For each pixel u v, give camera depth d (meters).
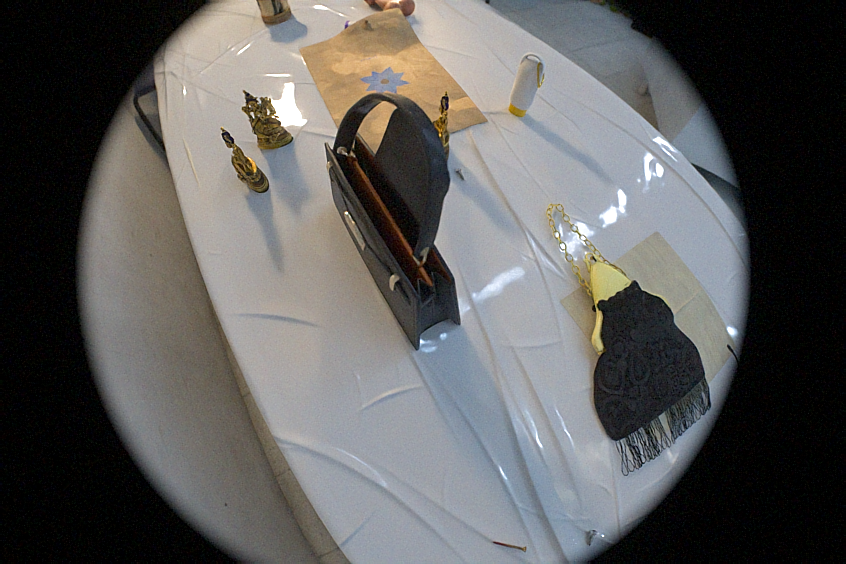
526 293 0.386
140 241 0.863
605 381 0.335
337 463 0.307
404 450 0.319
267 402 0.327
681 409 0.321
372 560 0.266
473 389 0.343
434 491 0.303
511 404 0.335
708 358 0.347
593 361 0.353
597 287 0.368
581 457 0.312
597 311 0.362
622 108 0.499
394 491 0.301
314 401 0.332
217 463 0.704
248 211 0.436
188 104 0.527
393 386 0.345
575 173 0.460
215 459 0.706
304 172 0.462
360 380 0.346
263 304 0.381
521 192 0.445
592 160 0.469
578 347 0.359
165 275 0.927
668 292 0.383
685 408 0.322
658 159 0.467
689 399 0.326
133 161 1.004
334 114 0.507
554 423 0.327
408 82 0.539
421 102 0.517
